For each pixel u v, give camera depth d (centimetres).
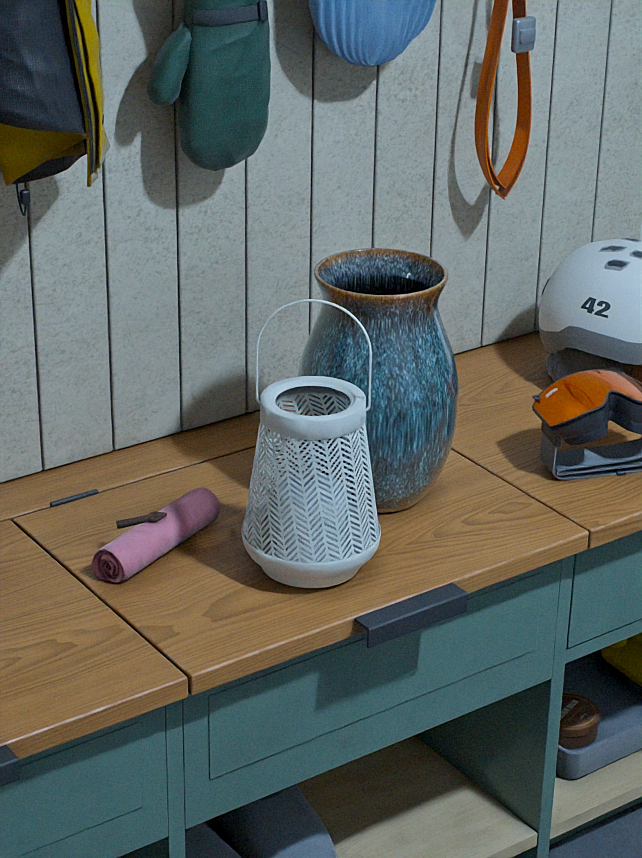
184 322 224.4
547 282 247.4
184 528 204.1
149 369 224.0
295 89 221.0
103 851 189.2
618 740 242.1
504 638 213.0
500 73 238.6
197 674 183.2
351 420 190.4
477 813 234.7
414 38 228.4
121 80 206.9
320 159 227.0
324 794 237.7
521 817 233.5
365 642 199.8
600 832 241.3
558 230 255.3
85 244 212.2
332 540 193.4
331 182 229.3
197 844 217.3
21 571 200.3
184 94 204.7
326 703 199.9
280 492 197.2
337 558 199.3
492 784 237.0
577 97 248.0
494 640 212.1
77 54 185.1
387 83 228.6
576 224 256.8
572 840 239.8
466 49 233.8
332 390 198.3
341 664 199.0
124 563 196.4
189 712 188.9
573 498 216.7
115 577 198.6
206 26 201.1
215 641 188.3
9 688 180.4
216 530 208.8
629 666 257.8
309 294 234.6
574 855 237.1
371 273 212.2
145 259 217.7
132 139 210.6
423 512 213.2
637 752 246.7
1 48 180.9
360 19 213.0
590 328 234.1
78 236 211.2
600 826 242.4
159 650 187.3
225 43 202.5
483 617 209.5
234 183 221.0
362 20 213.3
